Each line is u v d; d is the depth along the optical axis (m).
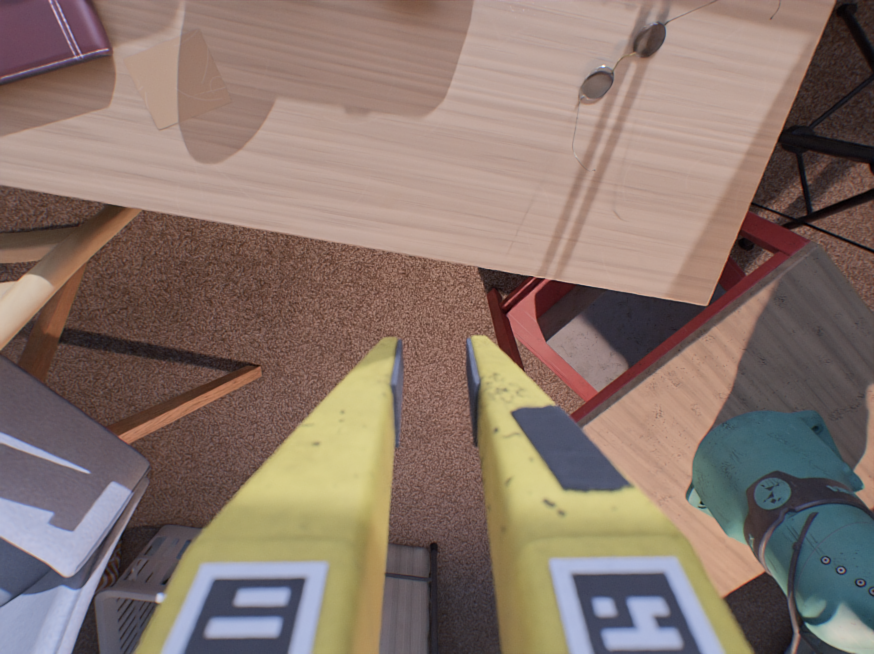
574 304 1.054
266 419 1.415
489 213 0.446
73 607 0.734
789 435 0.647
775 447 0.635
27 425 0.795
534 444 0.087
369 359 0.126
